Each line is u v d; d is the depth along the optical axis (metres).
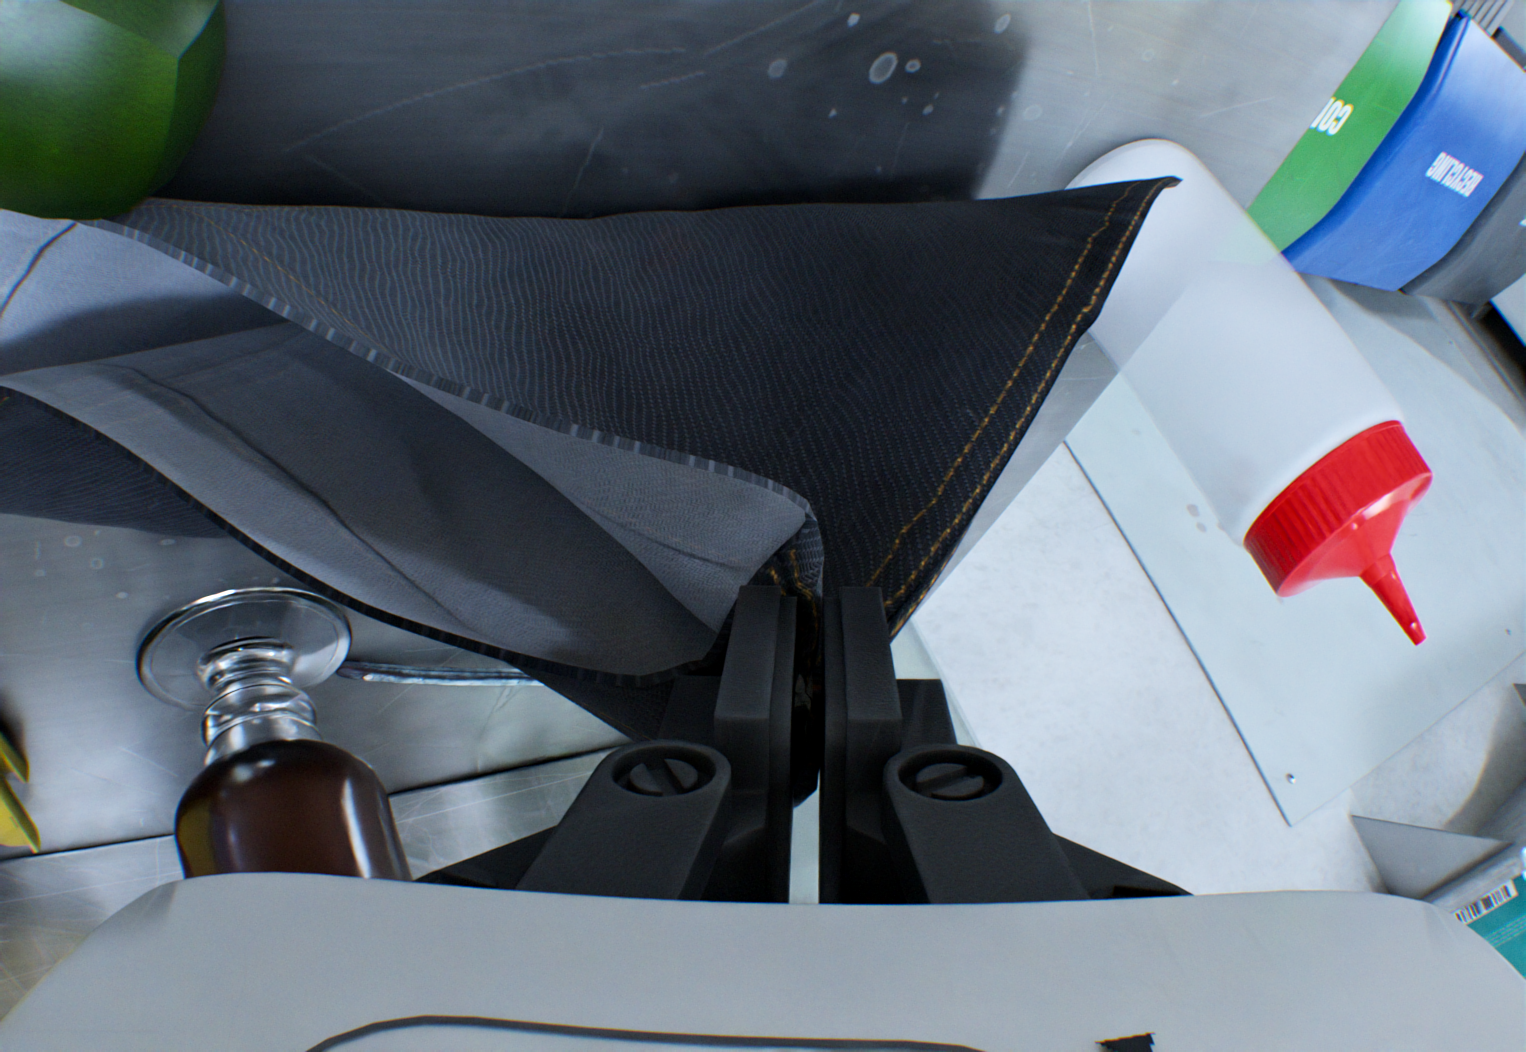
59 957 0.336
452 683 0.363
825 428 0.177
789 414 0.182
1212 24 0.241
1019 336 0.175
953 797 0.091
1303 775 0.682
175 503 0.211
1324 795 0.679
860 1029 0.050
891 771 0.094
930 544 0.154
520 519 0.172
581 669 0.126
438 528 0.160
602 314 0.189
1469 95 0.815
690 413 0.182
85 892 0.357
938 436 0.167
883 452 0.169
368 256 0.160
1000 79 0.235
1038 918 0.061
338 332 0.116
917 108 0.234
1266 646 0.748
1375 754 0.729
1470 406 1.288
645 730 0.142
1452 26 0.747
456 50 0.175
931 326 0.182
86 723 0.299
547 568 0.168
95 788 0.334
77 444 0.182
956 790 0.091
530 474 0.179
